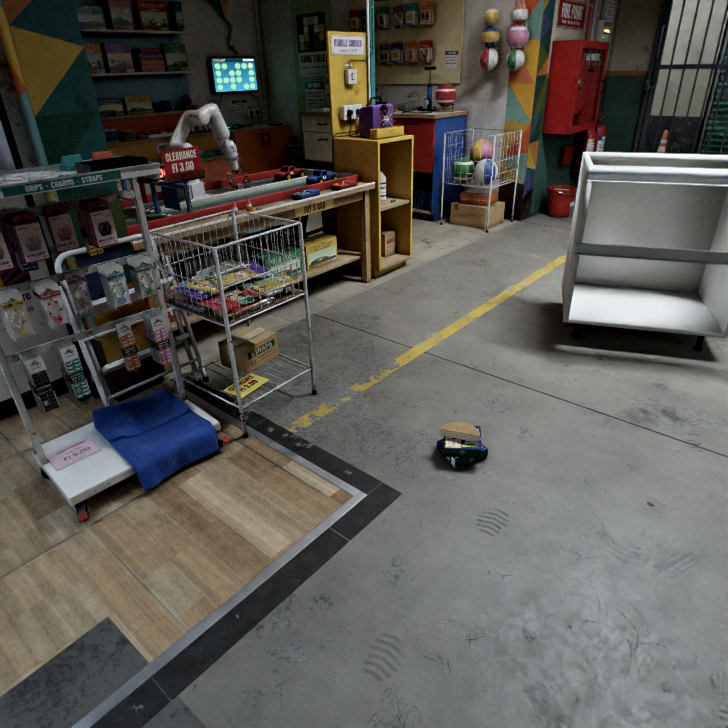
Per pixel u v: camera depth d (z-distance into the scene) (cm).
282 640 127.6
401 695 115.3
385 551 150.8
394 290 331.1
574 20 438.6
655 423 200.8
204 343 272.5
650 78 497.5
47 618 134.1
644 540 151.2
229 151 300.7
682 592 135.6
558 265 364.6
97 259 199.8
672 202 263.2
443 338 269.7
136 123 490.6
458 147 473.6
